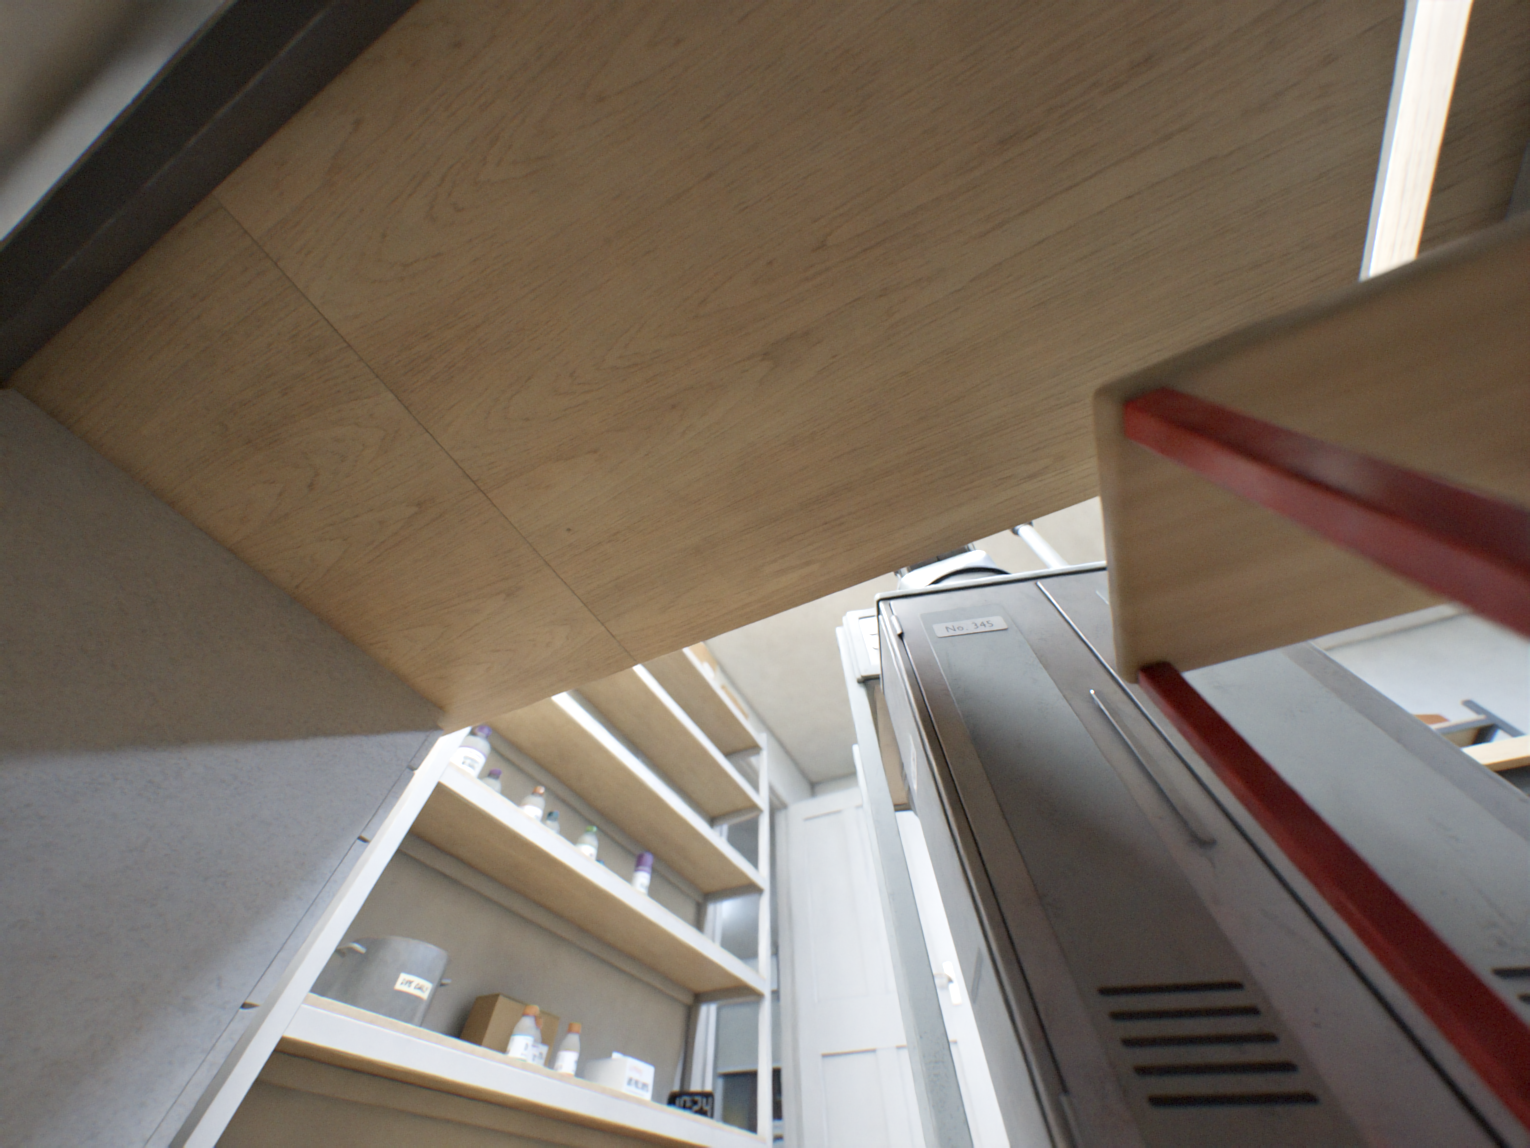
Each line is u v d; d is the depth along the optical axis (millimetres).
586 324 446
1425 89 366
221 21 304
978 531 567
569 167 382
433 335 452
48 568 460
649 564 598
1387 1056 248
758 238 407
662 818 1673
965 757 426
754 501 548
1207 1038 263
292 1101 812
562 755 1470
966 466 522
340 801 597
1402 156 394
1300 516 165
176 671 511
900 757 875
